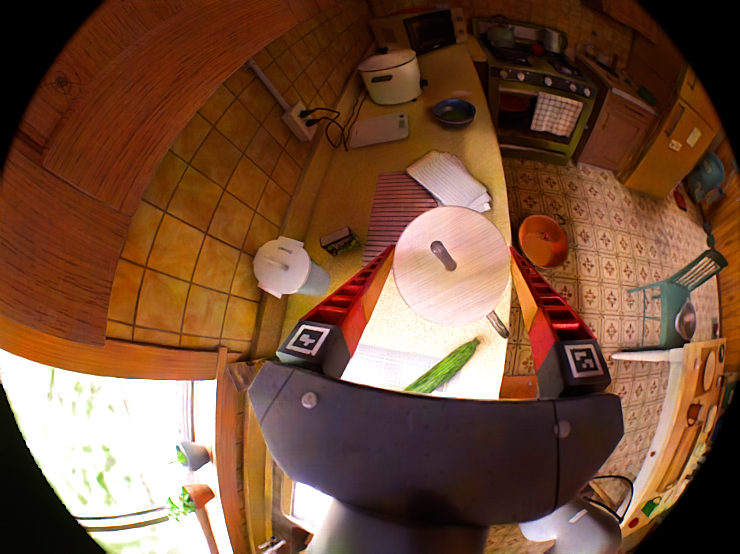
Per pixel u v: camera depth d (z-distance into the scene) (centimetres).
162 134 6.9
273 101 47.0
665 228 71.6
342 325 10.3
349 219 64.9
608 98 50.8
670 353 29.2
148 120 5.7
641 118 40.5
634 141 60.9
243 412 48.5
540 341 8.2
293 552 35.8
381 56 57.9
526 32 61.6
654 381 53.9
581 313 101.0
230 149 39.8
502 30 63.0
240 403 47.9
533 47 61.7
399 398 6.2
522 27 59.2
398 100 71.7
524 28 59.2
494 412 5.0
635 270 86.2
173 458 25.3
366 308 12.8
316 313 11.7
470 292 15.2
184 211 32.9
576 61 60.7
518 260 13.2
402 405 6.0
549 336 7.3
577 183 120.2
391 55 56.4
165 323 30.4
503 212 50.4
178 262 33.1
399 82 63.3
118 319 20.6
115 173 5.0
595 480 50.4
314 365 8.6
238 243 47.5
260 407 6.4
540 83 70.5
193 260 36.4
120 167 5.2
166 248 30.2
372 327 53.7
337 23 59.3
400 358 49.1
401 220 59.0
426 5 71.9
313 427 5.6
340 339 10.1
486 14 64.5
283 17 10.3
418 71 62.6
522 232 122.1
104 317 5.3
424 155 63.2
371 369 50.5
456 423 5.1
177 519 14.4
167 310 31.0
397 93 68.4
